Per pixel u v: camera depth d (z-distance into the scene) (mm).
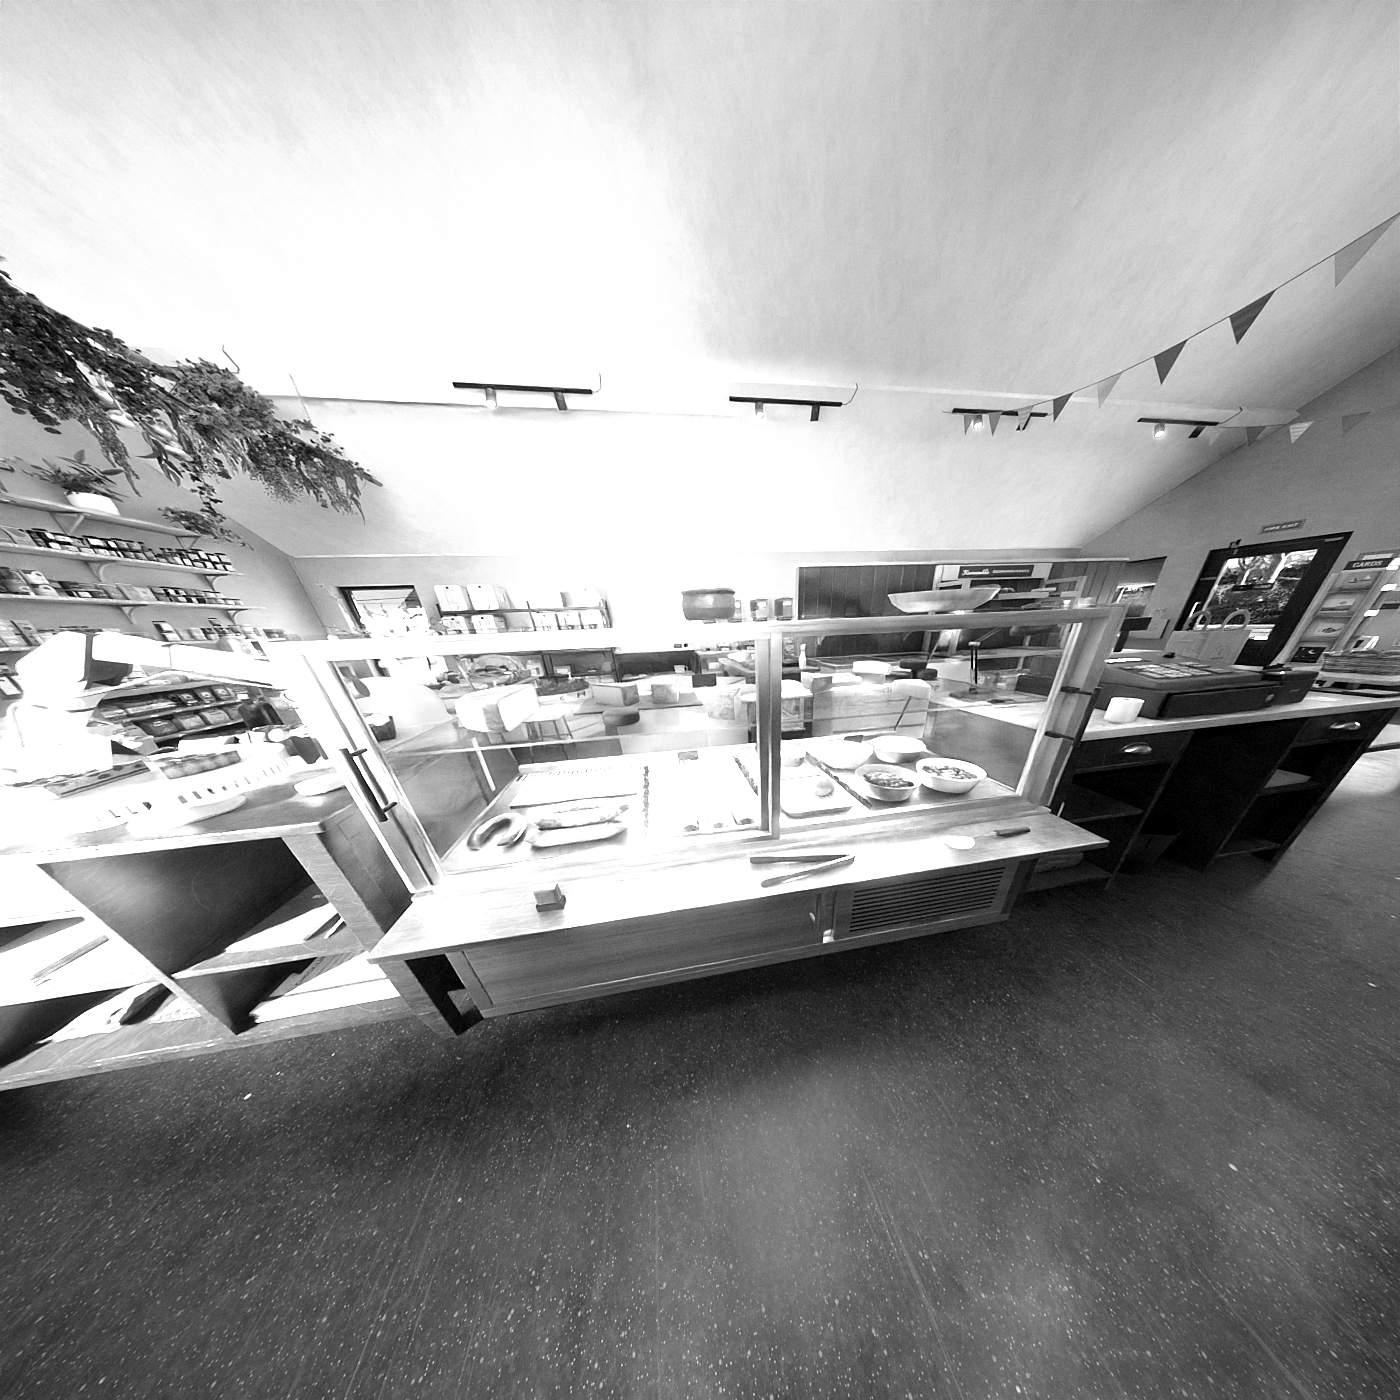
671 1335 532
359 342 2474
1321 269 2678
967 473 4143
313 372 2547
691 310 2505
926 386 3168
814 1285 568
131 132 1679
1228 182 2210
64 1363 530
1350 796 1893
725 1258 595
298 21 1493
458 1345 532
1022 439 3792
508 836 867
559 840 846
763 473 3840
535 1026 956
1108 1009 939
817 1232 616
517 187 1942
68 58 1512
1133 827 1213
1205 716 1026
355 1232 636
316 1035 956
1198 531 4604
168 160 1756
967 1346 515
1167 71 1825
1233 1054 835
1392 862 1414
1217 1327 522
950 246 2344
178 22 1470
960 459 3947
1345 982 981
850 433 3513
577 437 3258
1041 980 1020
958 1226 617
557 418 3084
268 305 2259
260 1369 520
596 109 1752
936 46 1695
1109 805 1216
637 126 1808
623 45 1613
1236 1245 587
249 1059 907
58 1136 778
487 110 1724
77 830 523
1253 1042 856
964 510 4724
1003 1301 548
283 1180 701
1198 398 3566
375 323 2391
